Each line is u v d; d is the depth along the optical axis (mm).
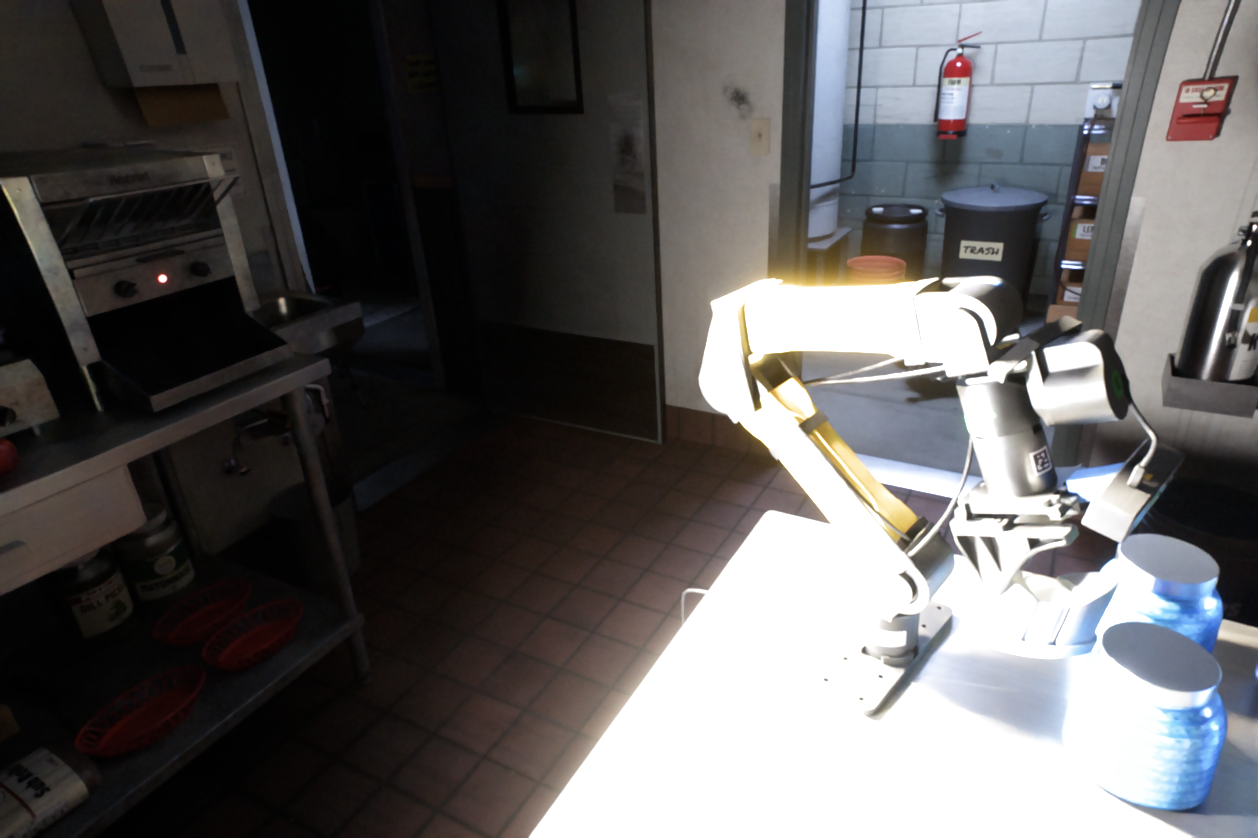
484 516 2842
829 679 826
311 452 1824
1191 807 689
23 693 1857
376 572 2570
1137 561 803
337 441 2782
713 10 2601
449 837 1702
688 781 734
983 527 696
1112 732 683
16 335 1535
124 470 1446
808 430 814
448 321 3732
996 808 697
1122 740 678
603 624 2289
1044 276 4504
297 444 1810
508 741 1926
